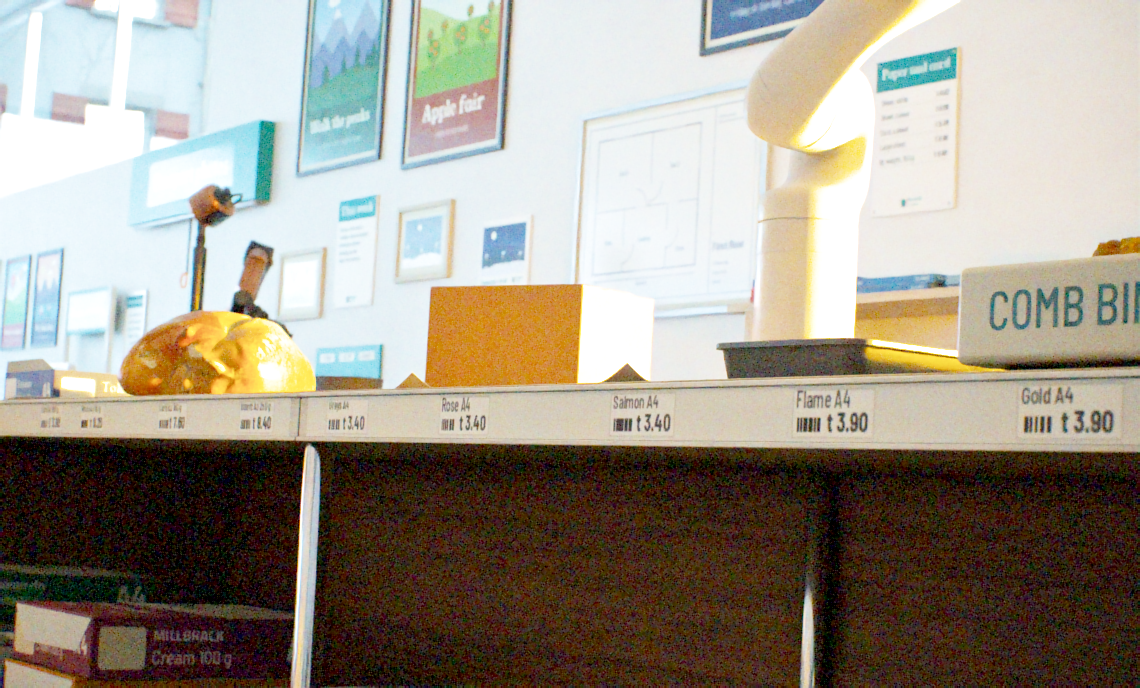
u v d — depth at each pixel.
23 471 2.798
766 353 1.226
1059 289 1.001
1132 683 1.593
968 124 4.886
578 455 1.747
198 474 2.960
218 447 2.389
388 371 7.131
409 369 7.010
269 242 8.024
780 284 1.739
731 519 2.029
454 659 2.436
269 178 8.050
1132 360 0.968
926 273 4.598
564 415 1.273
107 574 2.616
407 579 2.545
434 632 2.480
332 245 7.573
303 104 7.868
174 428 1.771
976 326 1.047
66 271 9.907
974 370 1.236
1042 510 1.691
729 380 1.149
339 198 7.562
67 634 2.090
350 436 1.502
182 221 8.765
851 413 1.055
